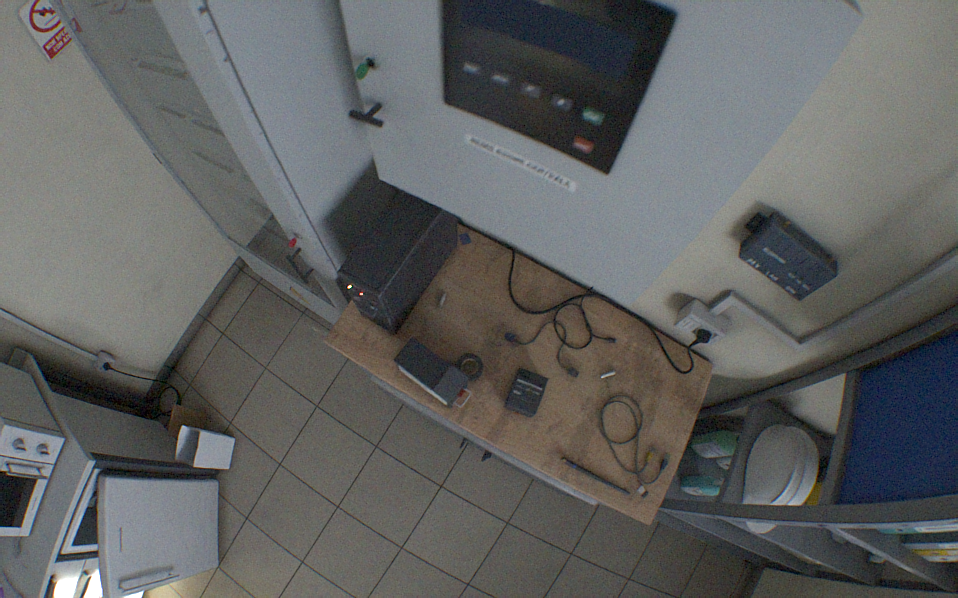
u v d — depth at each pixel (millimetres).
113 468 964
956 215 236
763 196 497
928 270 322
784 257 516
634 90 317
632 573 1478
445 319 998
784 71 210
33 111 652
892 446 376
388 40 423
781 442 772
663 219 441
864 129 293
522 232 640
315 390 1809
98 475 913
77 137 855
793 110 231
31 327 928
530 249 669
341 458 1698
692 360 903
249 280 2015
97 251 1141
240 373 1833
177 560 1157
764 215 523
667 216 433
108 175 1049
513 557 1535
